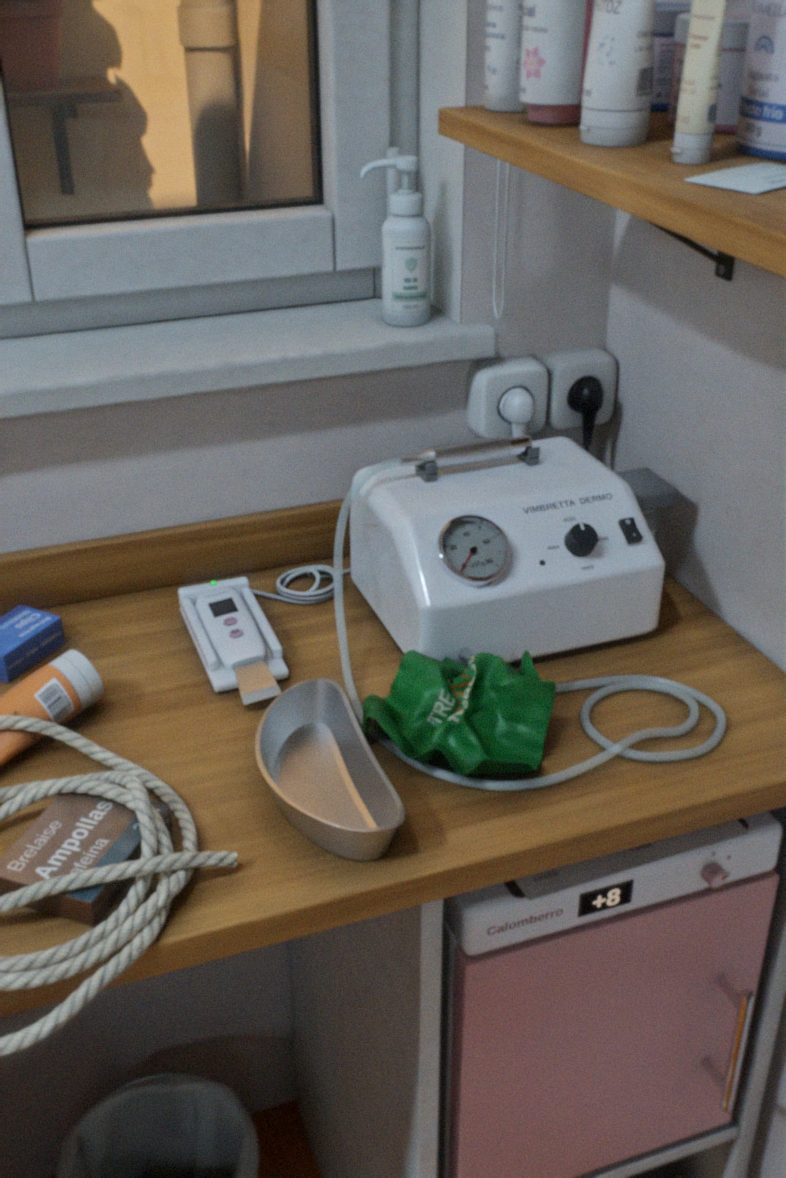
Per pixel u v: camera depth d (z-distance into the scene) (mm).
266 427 1217
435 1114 1057
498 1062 1059
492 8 987
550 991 1038
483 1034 1034
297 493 1263
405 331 1219
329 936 1276
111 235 1172
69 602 1209
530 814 930
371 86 1192
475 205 1185
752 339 1067
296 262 1247
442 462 1132
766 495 1087
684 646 1136
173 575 1235
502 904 972
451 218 1212
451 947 1017
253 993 1578
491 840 904
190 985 1533
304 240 1239
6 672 1081
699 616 1183
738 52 893
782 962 1133
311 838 898
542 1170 1160
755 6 813
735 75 900
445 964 1037
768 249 663
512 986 1018
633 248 1224
